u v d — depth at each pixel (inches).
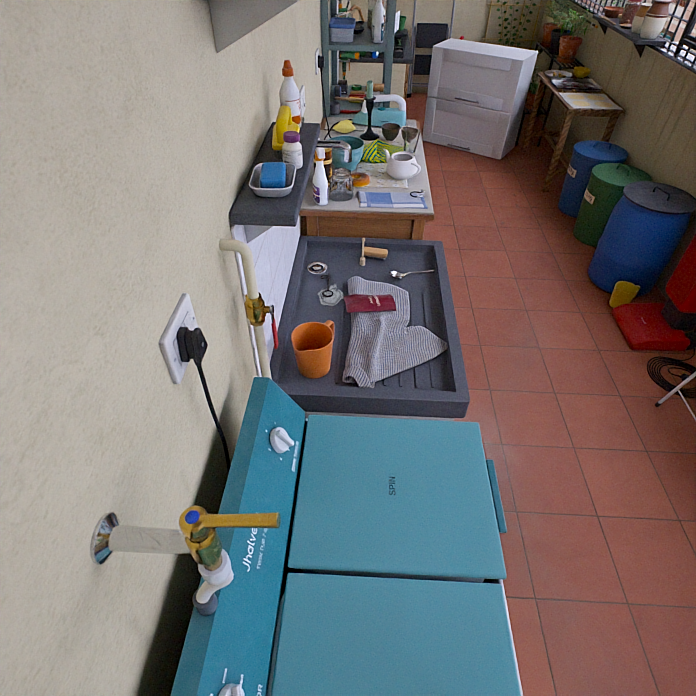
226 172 34.70
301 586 30.29
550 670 55.47
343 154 76.24
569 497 71.41
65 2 15.94
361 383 51.54
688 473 74.64
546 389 86.92
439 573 30.95
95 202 18.18
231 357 38.10
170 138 24.75
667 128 108.82
